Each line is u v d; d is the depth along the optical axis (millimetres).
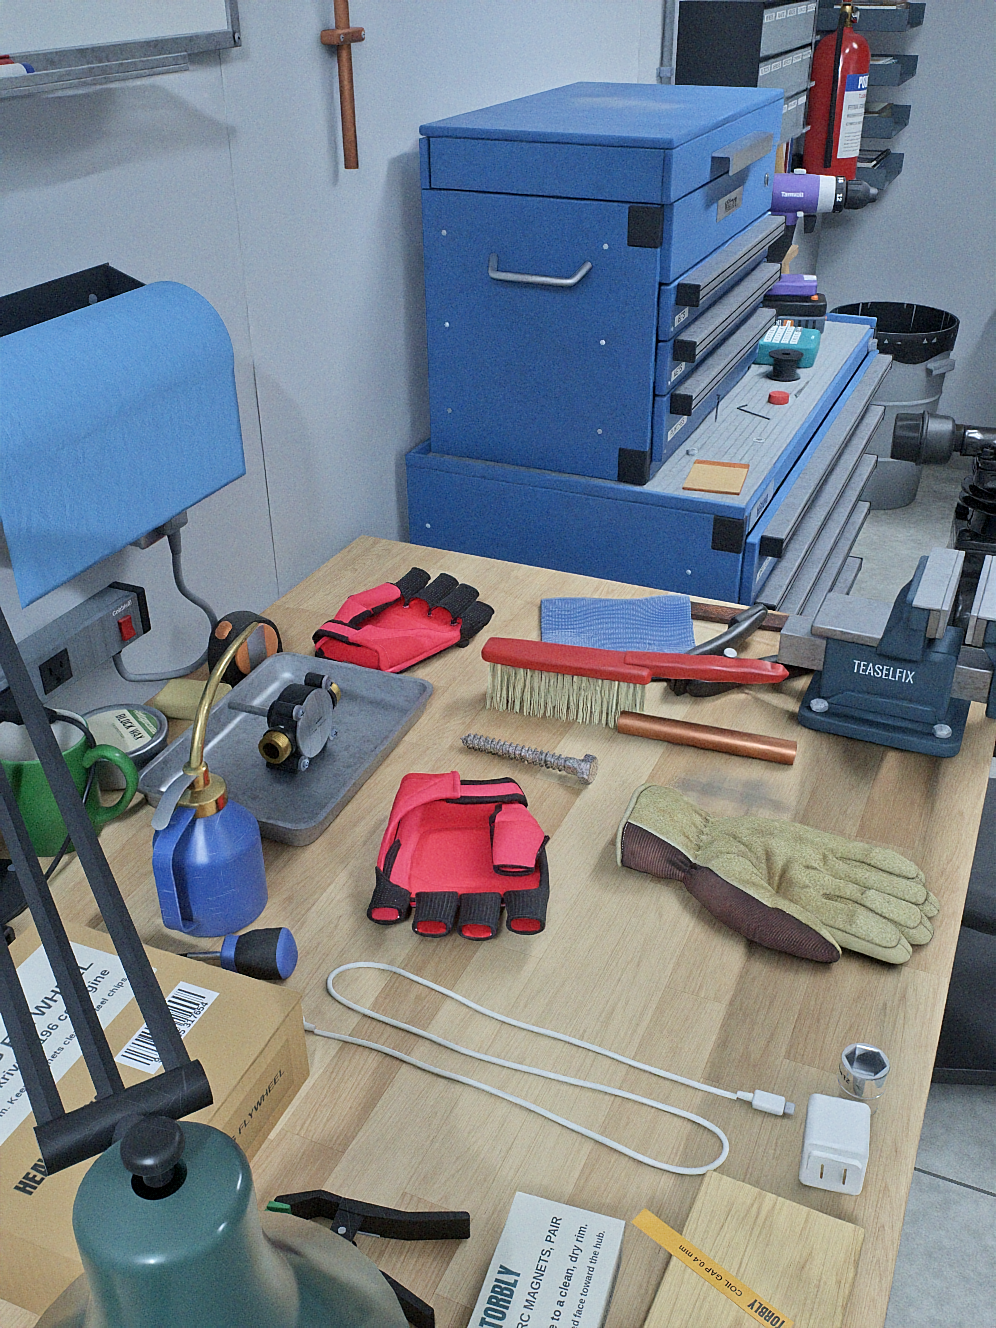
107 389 912
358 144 1408
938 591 1095
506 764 1121
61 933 466
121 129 1065
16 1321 674
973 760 1120
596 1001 872
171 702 1180
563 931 933
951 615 2616
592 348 1493
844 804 1065
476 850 994
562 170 1408
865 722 1149
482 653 1186
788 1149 765
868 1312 674
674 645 1288
